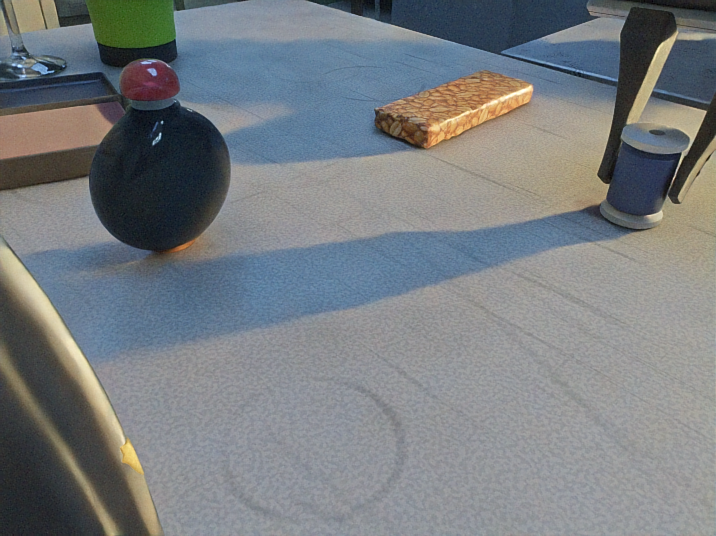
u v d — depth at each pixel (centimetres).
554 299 25.0
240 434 18.9
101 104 37.1
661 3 29.6
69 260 26.3
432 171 34.4
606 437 19.3
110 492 8.7
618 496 17.6
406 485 17.6
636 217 29.6
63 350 8.5
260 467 18.0
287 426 19.2
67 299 24.1
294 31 57.8
